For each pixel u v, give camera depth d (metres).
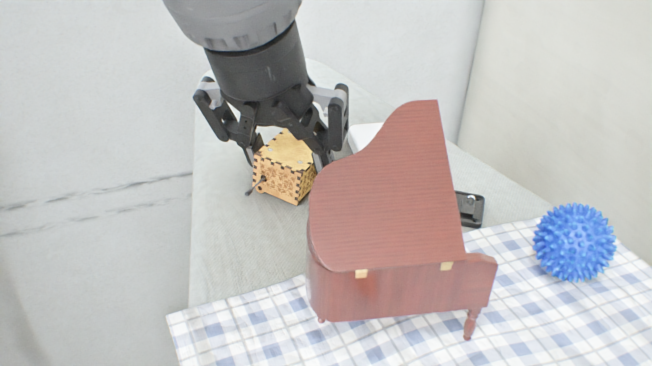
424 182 0.425
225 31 0.431
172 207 1.067
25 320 1.083
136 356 1.233
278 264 0.528
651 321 0.491
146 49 0.897
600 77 0.864
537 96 0.993
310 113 0.558
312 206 0.409
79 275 1.073
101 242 1.053
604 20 0.836
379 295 0.420
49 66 0.858
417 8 1.030
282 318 0.478
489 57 1.087
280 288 0.504
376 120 0.732
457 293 0.432
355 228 0.409
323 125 0.567
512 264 0.539
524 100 1.023
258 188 0.607
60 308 1.097
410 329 0.475
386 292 0.419
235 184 0.618
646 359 0.460
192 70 0.942
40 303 1.075
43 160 0.932
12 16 0.803
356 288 0.412
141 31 0.880
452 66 1.126
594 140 0.898
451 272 0.419
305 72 0.512
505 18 1.028
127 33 0.874
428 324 0.480
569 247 0.492
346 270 0.399
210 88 0.549
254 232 0.560
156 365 1.269
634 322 0.490
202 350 0.451
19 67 0.843
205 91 0.552
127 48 0.886
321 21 0.977
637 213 0.849
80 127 0.925
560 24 0.915
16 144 0.902
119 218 1.040
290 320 0.477
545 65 0.962
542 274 0.531
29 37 0.827
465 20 1.080
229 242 0.548
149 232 1.078
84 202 0.998
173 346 1.257
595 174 0.909
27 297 1.058
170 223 1.084
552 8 0.923
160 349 1.248
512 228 0.578
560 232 0.497
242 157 0.657
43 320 1.098
